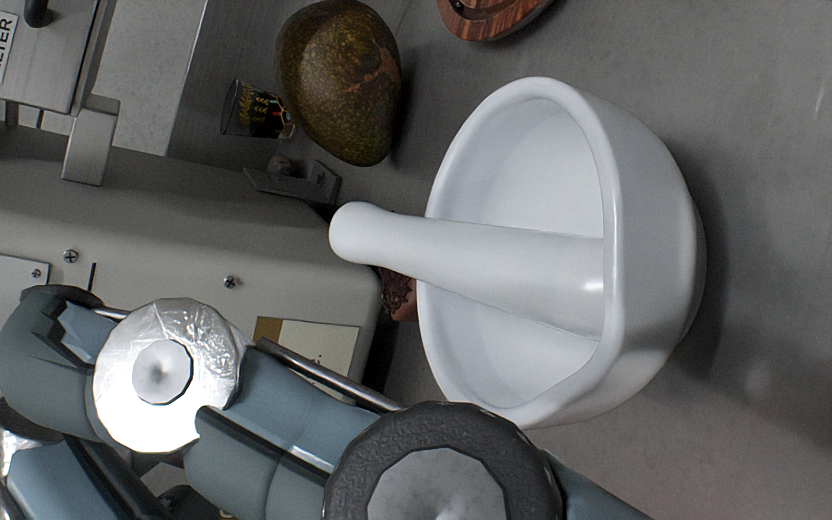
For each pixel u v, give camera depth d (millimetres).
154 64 585
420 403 66
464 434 63
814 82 174
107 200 311
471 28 322
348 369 317
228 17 594
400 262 210
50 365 71
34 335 74
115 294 264
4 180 285
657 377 193
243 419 67
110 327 78
